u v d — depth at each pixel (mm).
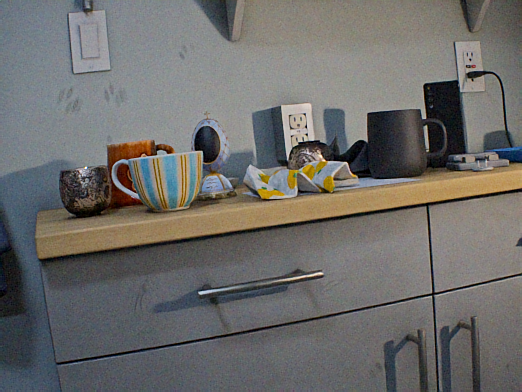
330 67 1400
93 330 867
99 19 1247
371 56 1427
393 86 1447
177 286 898
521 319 1076
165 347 900
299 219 917
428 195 976
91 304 864
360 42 1418
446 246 1020
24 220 1234
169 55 1298
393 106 1450
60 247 824
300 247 947
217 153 1053
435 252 1014
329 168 984
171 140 1310
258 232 927
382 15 1430
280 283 895
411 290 1006
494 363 1065
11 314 1235
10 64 1207
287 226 939
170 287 895
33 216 1239
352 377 985
